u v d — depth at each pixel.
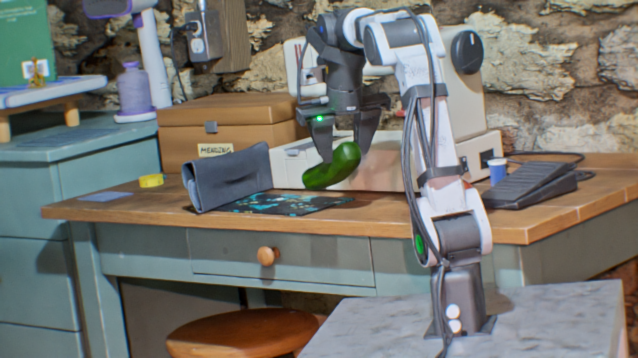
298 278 2.761
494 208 2.545
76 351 3.270
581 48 2.983
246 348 3.048
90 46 3.868
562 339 2.110
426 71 2.211
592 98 2.987
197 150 3.240
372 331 2.268
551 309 2.262
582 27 2.976
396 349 2.164
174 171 3.290
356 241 2.659
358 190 2.848
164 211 2.881
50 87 3.398
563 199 2.547
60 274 3.253
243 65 3.493
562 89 3.022
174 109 3.256
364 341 2.222
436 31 2.261
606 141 2.965
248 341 3.079
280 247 2.774
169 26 3.669
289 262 2.767
